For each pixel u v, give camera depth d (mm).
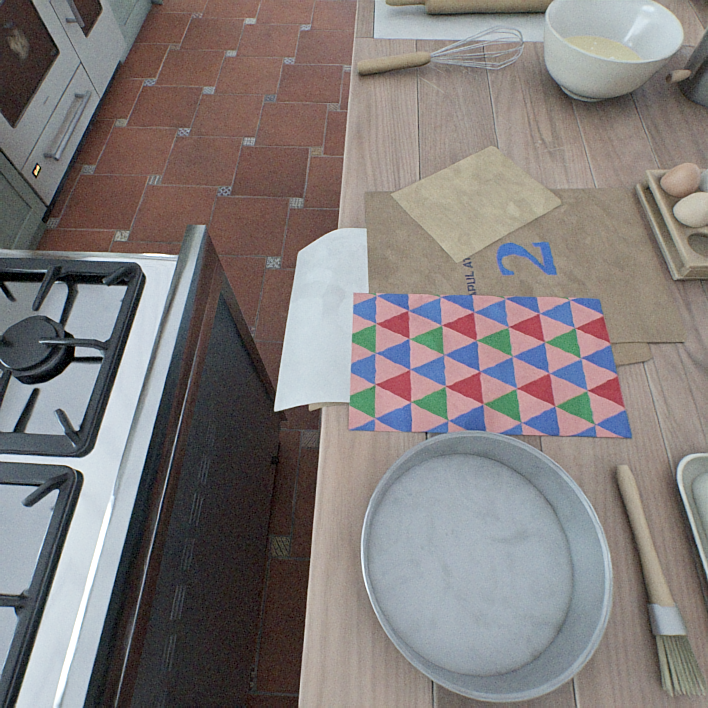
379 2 873
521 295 556
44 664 432
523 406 491
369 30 829
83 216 1860
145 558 467
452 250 586
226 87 2240
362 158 674
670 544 429
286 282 1697
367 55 793
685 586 412
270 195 1901
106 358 568
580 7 725
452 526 436
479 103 730
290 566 1258
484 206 623
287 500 1338
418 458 444
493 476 457
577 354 517
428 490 452
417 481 456
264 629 1190
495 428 481
